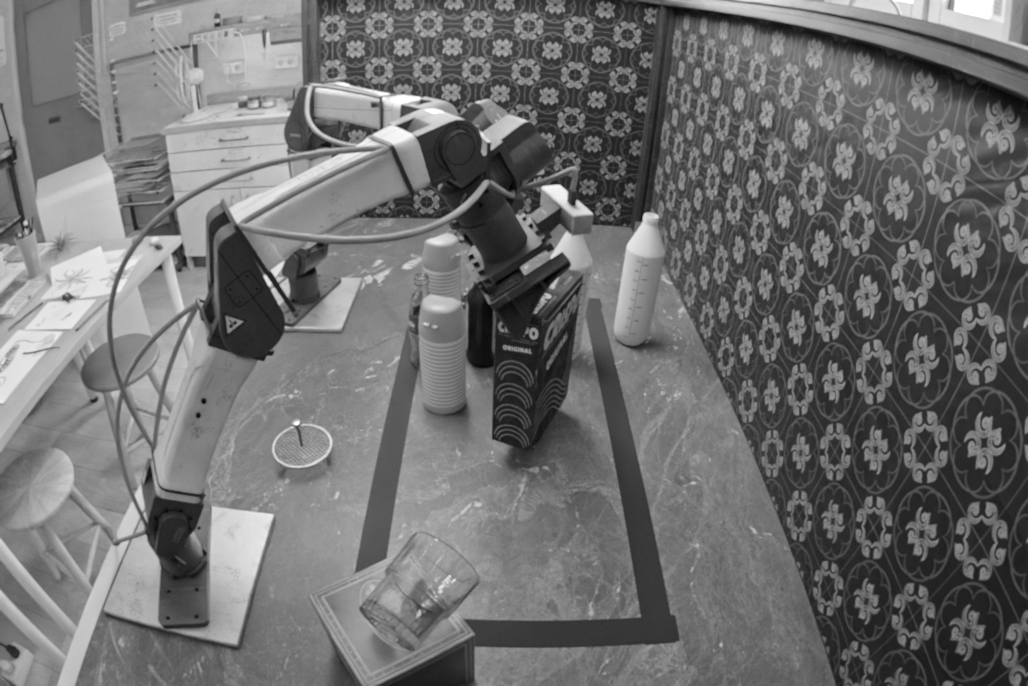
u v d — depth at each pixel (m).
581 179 1.505
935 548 0.410
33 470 1.119
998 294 0.354
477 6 1.229
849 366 0.603
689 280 1.204
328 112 0.853
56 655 0.917
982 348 0.376
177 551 0.549
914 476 0.463
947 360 0.426
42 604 0.923
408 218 1.557
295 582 0.632
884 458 0.519
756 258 0.871
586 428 0.901
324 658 0.552
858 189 0.573
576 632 0.606
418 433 0.871
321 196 0.483
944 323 0.431
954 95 0.379
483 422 0.901
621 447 0.868
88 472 1.681
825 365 0.659
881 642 0.459
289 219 0.474
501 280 0.650
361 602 0.499
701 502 0.779
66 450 1.747
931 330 0.452
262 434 0.840
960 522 0.382
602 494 0.789
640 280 1.006
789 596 0.639
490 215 0.596
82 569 1.345
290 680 0.521
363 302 1.178
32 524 0.980
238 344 0.482
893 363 0.515
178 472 0.523
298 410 0.894
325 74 1.310
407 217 1.557
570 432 0.892
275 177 2.664
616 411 0.938
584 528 0.738
